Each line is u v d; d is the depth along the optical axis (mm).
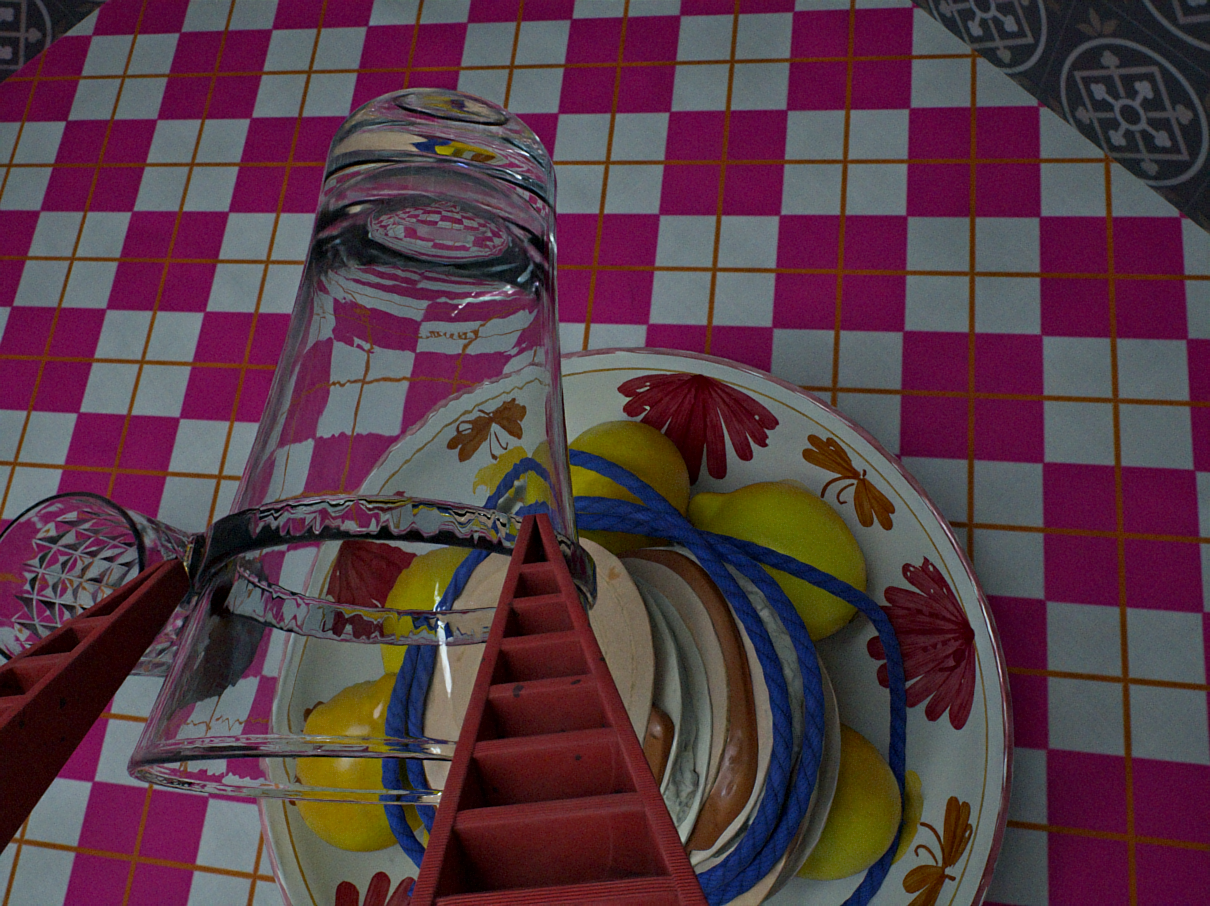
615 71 569
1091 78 474
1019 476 463
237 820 481
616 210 542
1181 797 414
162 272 583
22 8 624
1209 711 421
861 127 531
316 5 622
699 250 526
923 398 482
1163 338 470
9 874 493
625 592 325
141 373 565
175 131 613
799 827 322
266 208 584
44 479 556
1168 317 473
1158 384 465
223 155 601
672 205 537
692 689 323
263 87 611
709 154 542
